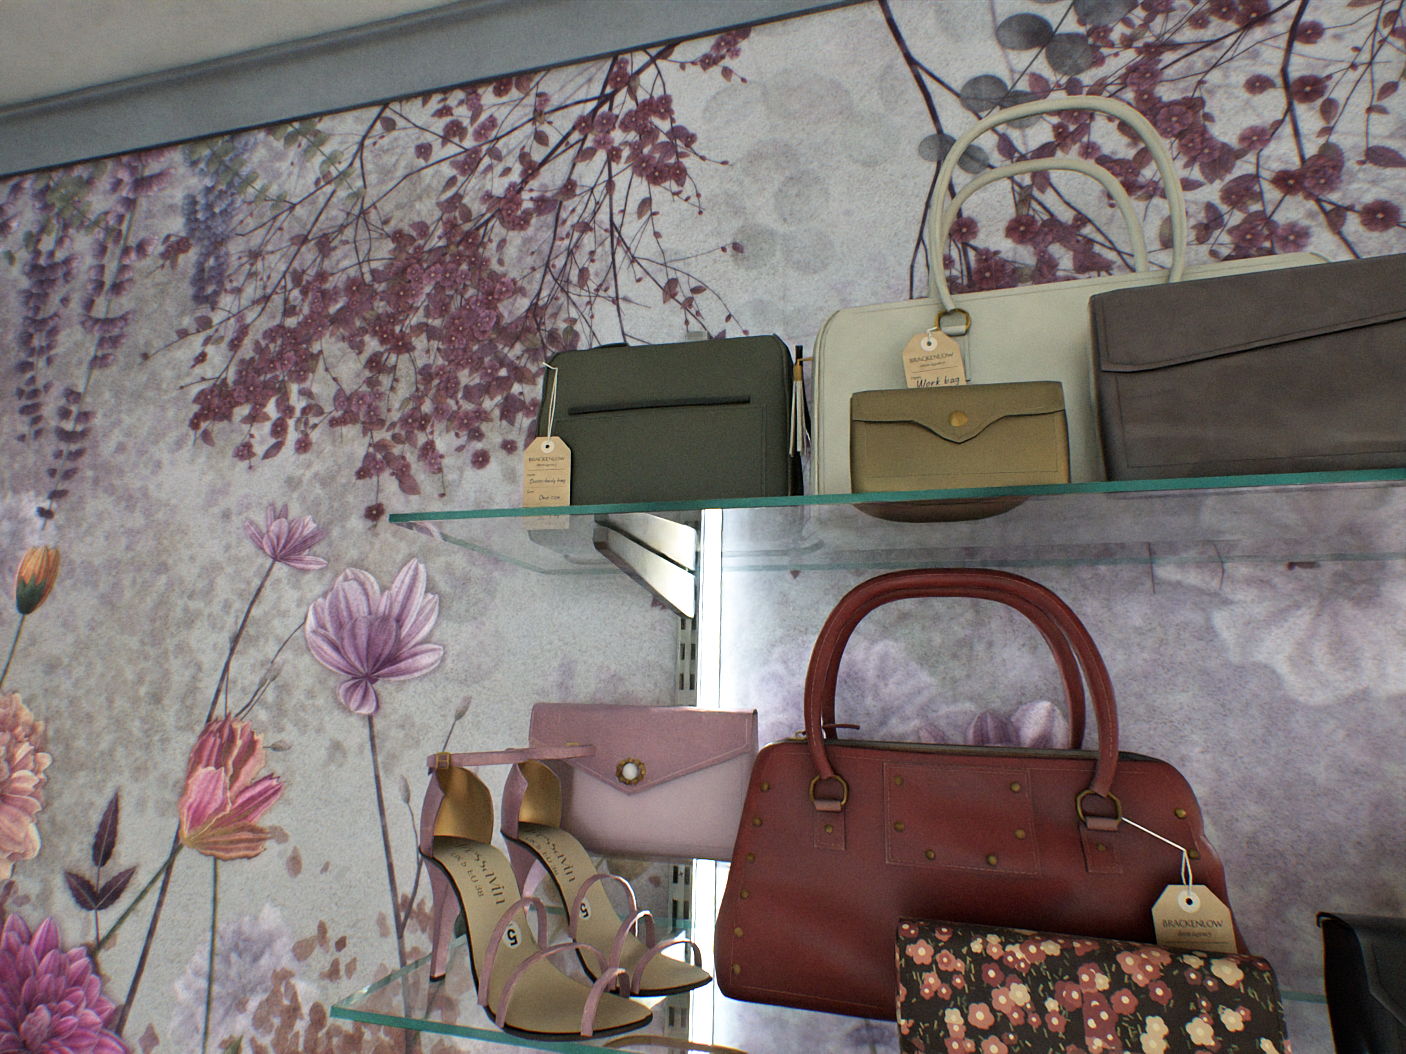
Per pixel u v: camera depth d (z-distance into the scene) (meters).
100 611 1.067
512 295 0.994
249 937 0.900
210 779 0.960
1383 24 0.776
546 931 0.575
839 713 0.775
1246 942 0.650
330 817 0.905
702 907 0.756
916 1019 0.448
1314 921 0.641
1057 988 0.432
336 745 0.923
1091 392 0.530
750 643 0.814
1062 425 0.513
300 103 1.155
